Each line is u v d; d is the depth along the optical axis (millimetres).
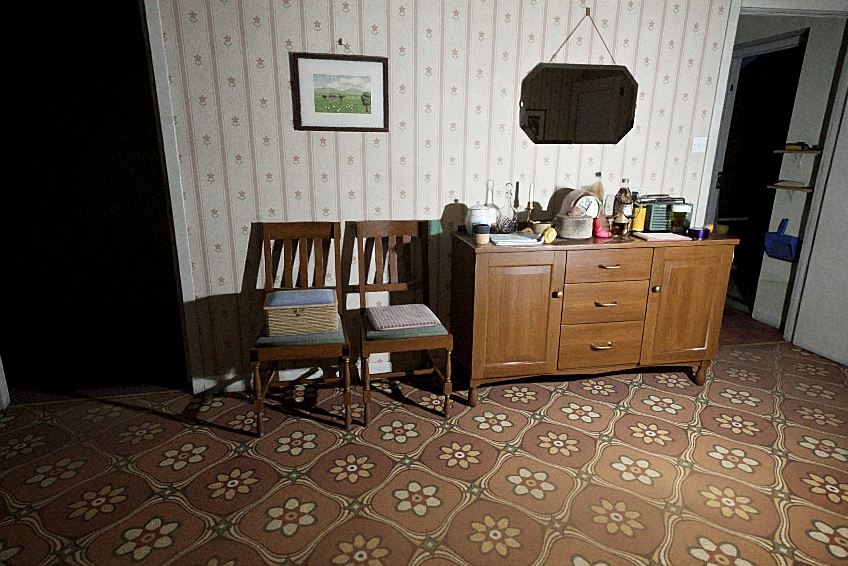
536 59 2624
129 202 3805
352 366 2833
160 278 3982
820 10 2886
